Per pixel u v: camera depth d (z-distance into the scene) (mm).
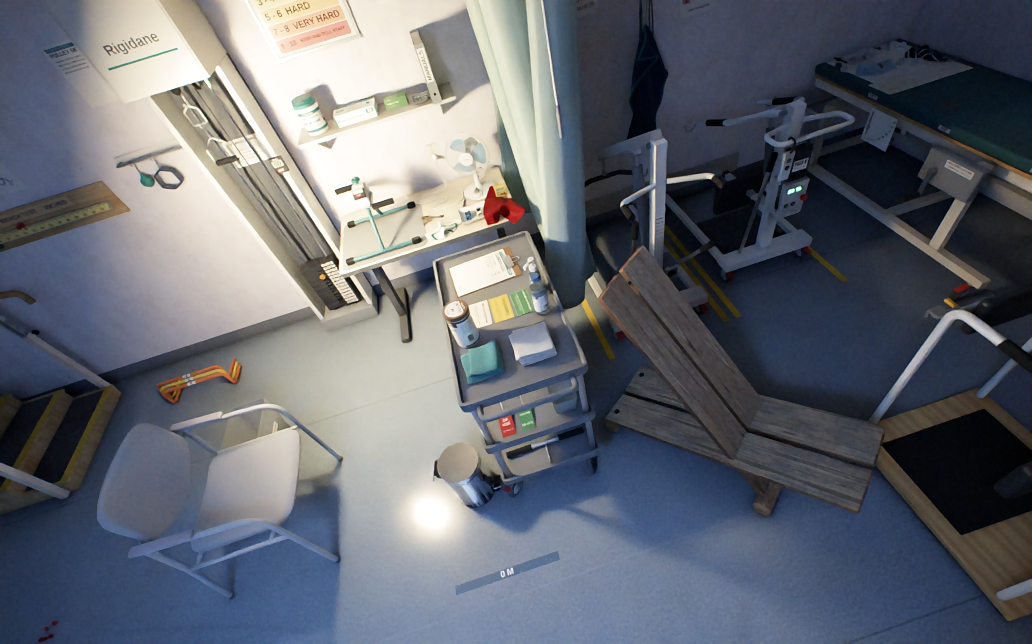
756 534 2004
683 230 3400
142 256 2930
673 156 3392
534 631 1928
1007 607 1655
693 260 3175
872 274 2799
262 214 2902
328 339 3377
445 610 2047
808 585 1849
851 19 2999
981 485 1918
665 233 3418
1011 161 2179
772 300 2818
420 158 2933
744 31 2881
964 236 2853
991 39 2740
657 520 2120
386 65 2525
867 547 1894
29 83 2207
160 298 3165
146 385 3437
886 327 2543
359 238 2819
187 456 2138
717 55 2945
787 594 1843
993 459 1973
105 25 1837
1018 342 2340
